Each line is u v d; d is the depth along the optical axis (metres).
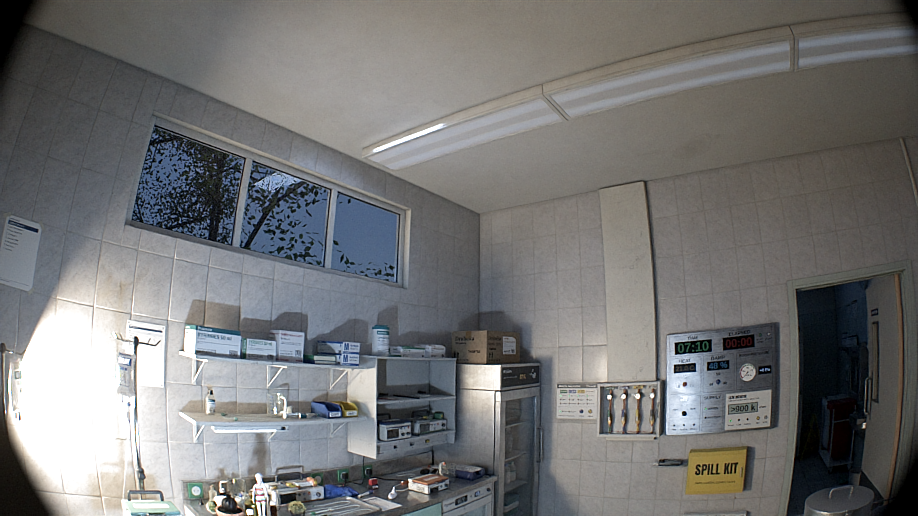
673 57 1.699
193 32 1.536
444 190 3.531
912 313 1.772
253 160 2.347
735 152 2.634
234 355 1.824
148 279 1.695
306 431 2.293
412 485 2.325
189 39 1.576
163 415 1.622
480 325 3.844
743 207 2.746
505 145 2.758
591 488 2.934
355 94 2.177
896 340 1.946
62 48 1.280
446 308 3.520
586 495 2.940
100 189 1.515
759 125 2.247
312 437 2.317
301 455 2.226
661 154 2.771
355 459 2.535
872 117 1.858
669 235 3.052
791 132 2.259
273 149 2.398
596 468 2.960
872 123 1.921
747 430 2.344
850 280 2.191
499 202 3.790
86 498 1.138
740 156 2.684
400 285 3.210
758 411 2.325
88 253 1.440
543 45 1.792
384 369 2.845
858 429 2.531
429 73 2.018
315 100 2.210
